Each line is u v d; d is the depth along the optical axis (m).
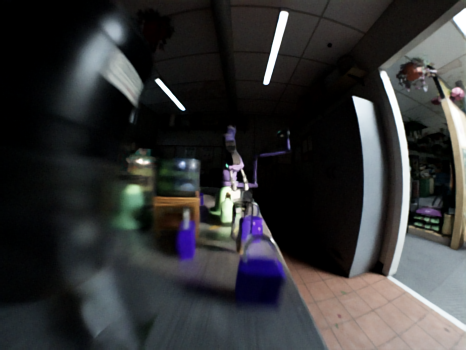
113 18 0.064
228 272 0.143
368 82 0.864
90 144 0.088
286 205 2.392
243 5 0.748
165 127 3.082
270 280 0.089
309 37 0.994
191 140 3.271
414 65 0.539
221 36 0.979
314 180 1.527
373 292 0.430
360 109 0.806
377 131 0.779
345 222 0.878
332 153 1.177
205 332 0.057
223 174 0.722
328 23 0.760
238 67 1.664
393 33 0.426
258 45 1.239
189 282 0.116
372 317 0.275
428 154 2.812
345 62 0.933
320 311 0.447
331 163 1.191
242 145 3.203
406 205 0.557
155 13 0.570
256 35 1.095
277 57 1.398
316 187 1.464
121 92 0.115
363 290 0.484
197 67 1.648
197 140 3.264
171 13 0.770
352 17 0.601
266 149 3.169
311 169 2.249
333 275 0.737
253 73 1.779
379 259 0.635
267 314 0.077
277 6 0.723
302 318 0.067
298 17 0.793
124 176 1.695
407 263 0.504
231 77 1.653
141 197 0.268
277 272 0.090
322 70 1.455
